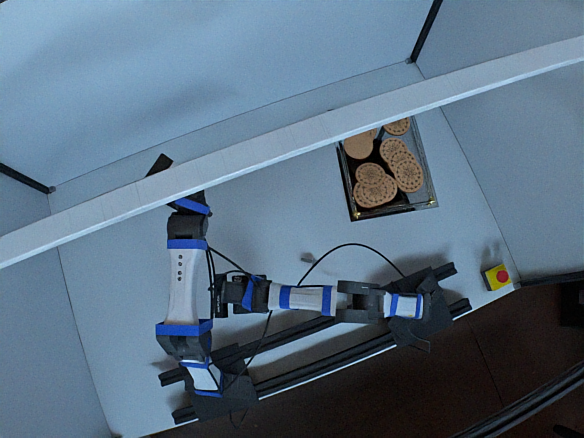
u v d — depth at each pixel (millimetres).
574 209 888
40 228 451
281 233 1295
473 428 415
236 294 991
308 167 1348
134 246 1289
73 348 1153
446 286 1246
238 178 1342
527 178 1047
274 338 1177
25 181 1189
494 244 1276
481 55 1044
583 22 654
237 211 1314
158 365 1196
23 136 1006
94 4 718
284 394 1843
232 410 1119
